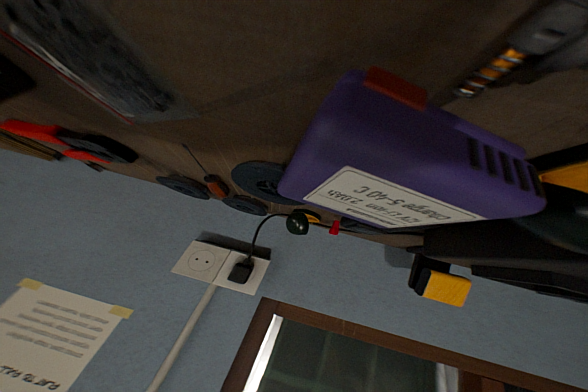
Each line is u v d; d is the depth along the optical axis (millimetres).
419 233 218
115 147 200
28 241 326
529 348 312
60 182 386
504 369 313
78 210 361
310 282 333
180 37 67
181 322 288
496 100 59
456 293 247
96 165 350
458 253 148
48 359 254
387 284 343
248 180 154
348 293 330
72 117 164
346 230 318
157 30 66
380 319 314
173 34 66
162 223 362
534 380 309
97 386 247
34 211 352
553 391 304
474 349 305
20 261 310
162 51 74
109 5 62
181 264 296
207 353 273
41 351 258
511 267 127
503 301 346
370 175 50
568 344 320
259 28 57
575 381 295
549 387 306
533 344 316
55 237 333
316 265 349
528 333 323
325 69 64
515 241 115
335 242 374
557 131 63
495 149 50
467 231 149
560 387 307
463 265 169
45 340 263
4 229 332
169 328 283
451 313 328
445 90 60
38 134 196
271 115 94
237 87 82
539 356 308
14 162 400
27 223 340
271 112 91
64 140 200
